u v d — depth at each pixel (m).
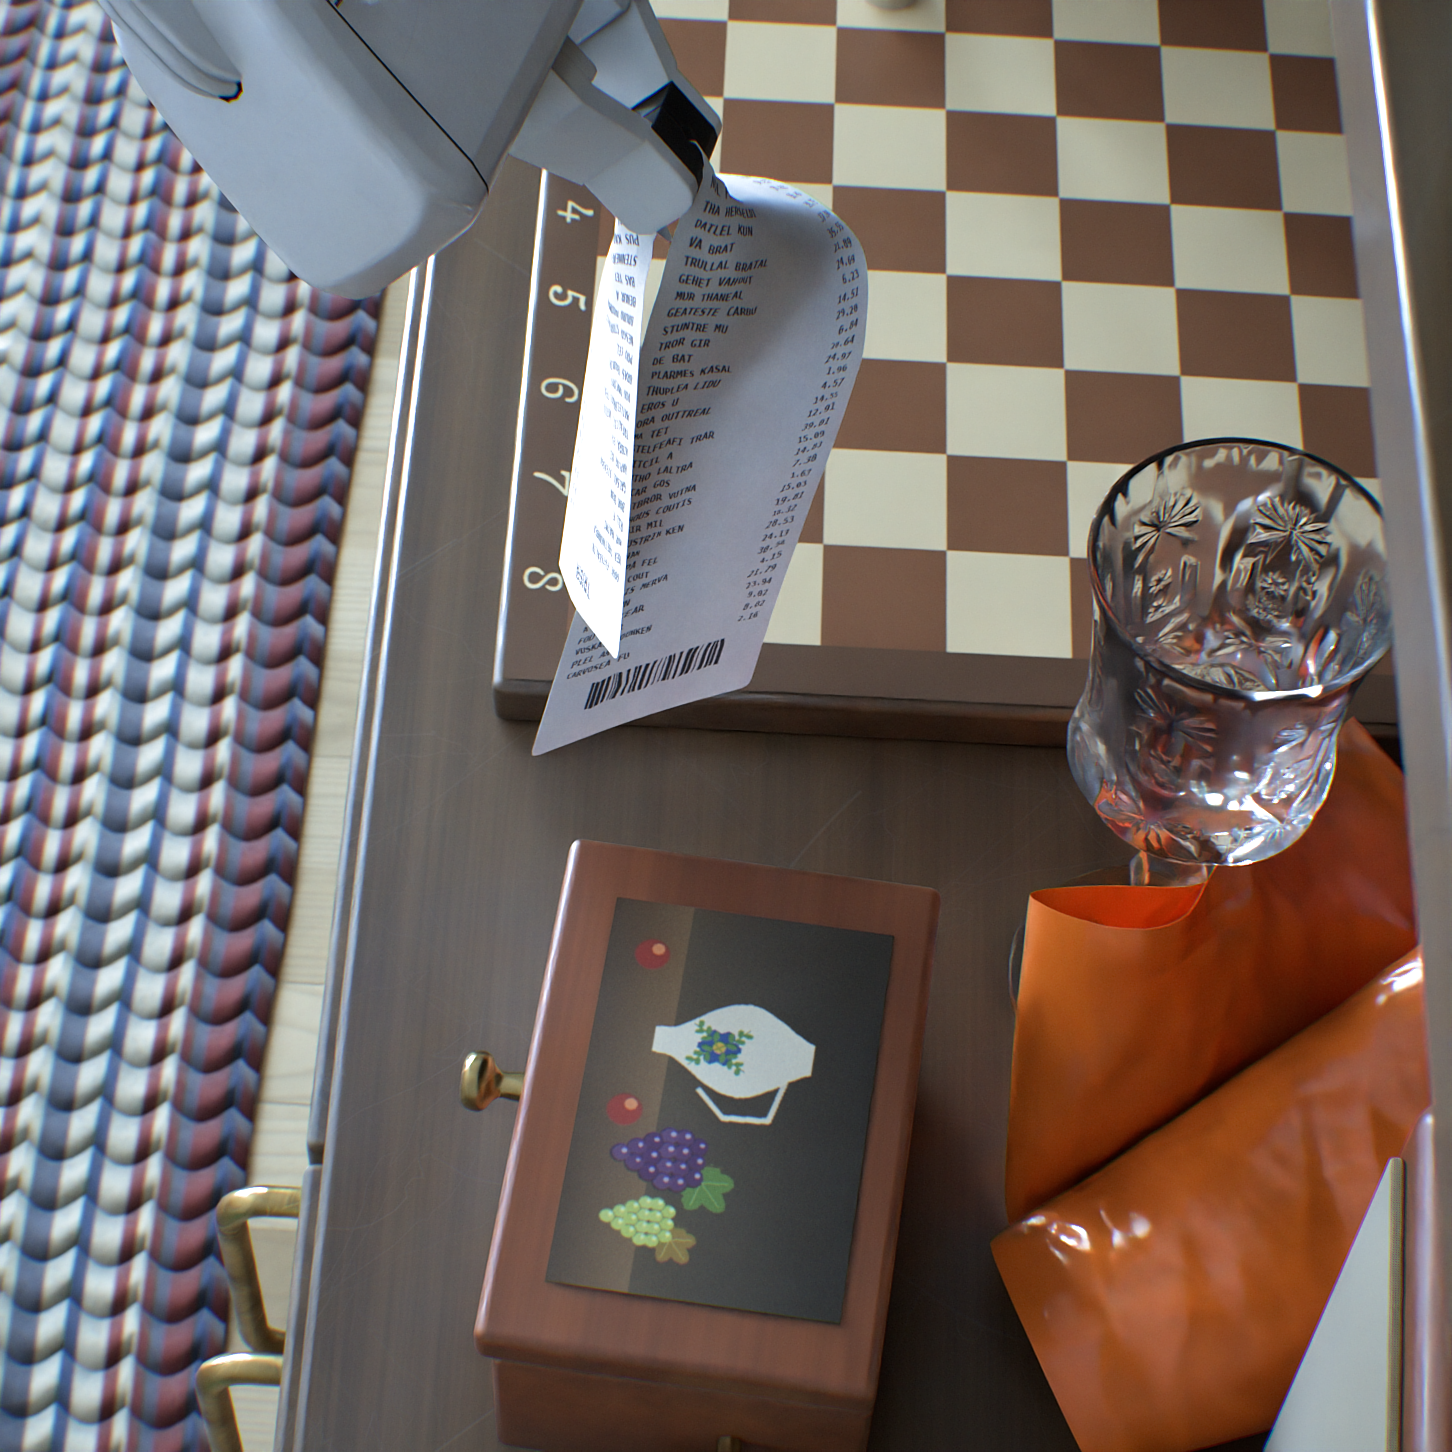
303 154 0.612
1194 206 1.007
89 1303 1.631
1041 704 0.904
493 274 1.005
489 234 1.014
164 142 2.063
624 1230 0.756
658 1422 0.767
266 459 1.926
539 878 0.888
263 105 0.609
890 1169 0.768
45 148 2.058
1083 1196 0.810
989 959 0.878
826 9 1.049
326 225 0.620
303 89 0.605
